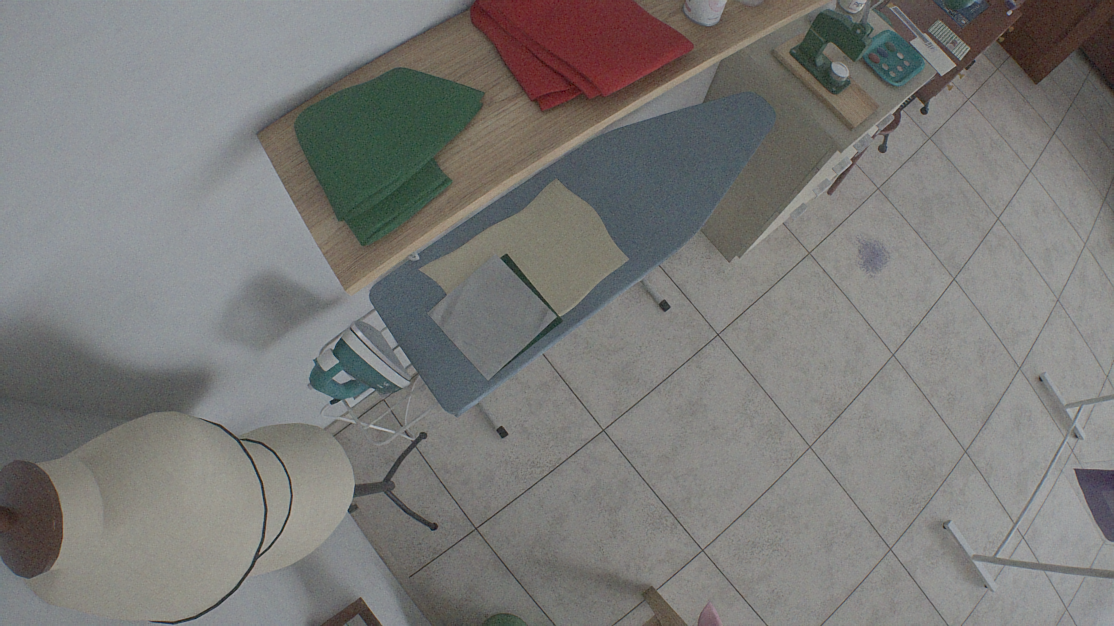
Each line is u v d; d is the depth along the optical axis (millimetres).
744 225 1813
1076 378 2039
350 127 569
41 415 571
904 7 1625
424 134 579
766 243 2105
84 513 346
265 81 533
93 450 392
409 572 1620
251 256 760
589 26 632
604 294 1076
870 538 1759
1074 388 2021
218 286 750
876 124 1258
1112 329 2153
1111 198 2461
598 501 1750
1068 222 2339
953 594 1694
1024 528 1791
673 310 1985
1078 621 1646
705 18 670
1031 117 2567
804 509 1784
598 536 1712
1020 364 2035
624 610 1636
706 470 1809
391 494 1489
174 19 386
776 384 1925
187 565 442
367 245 546
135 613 424
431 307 1040
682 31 676
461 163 584
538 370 1877
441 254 1076
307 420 1499
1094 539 1780
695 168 1187
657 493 1772
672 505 1762
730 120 1240
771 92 1306
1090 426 1964
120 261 551
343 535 1423
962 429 1918
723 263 2061
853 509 1792
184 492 426
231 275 756
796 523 1766
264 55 503
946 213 2248
